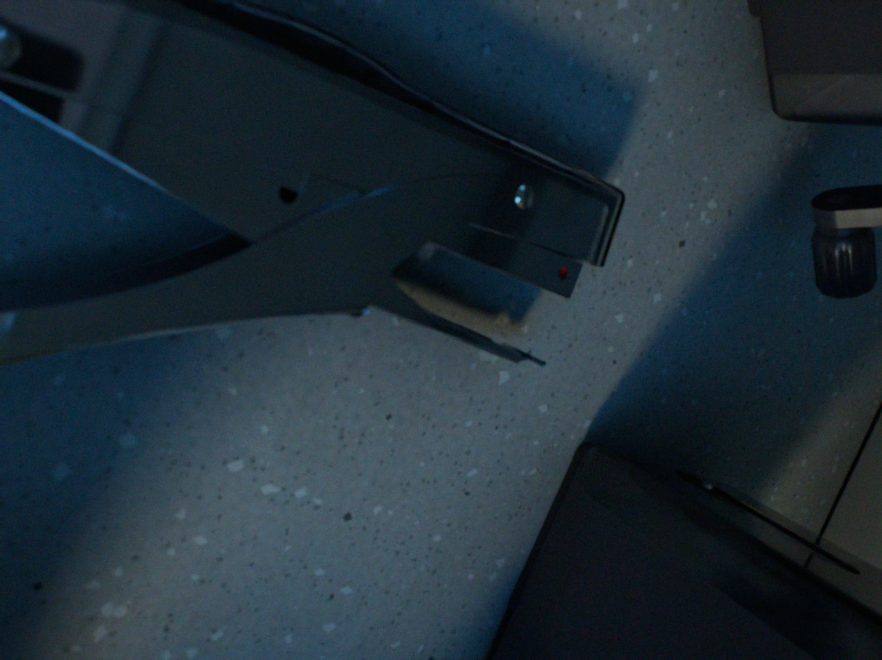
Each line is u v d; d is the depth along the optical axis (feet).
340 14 0.473
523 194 0.508
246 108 0.406
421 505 0.620
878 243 0.872
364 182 0.453
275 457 0.537
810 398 0.889
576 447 0.699
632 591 0.598
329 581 0.593
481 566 0.677
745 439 0.841
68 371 0.447
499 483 0.660
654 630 0.573
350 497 0.581
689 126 0.660
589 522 0.653
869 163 0.818
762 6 0.636
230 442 0.515
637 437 0.742
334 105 0.431
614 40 0.591
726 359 0.782
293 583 0.575
